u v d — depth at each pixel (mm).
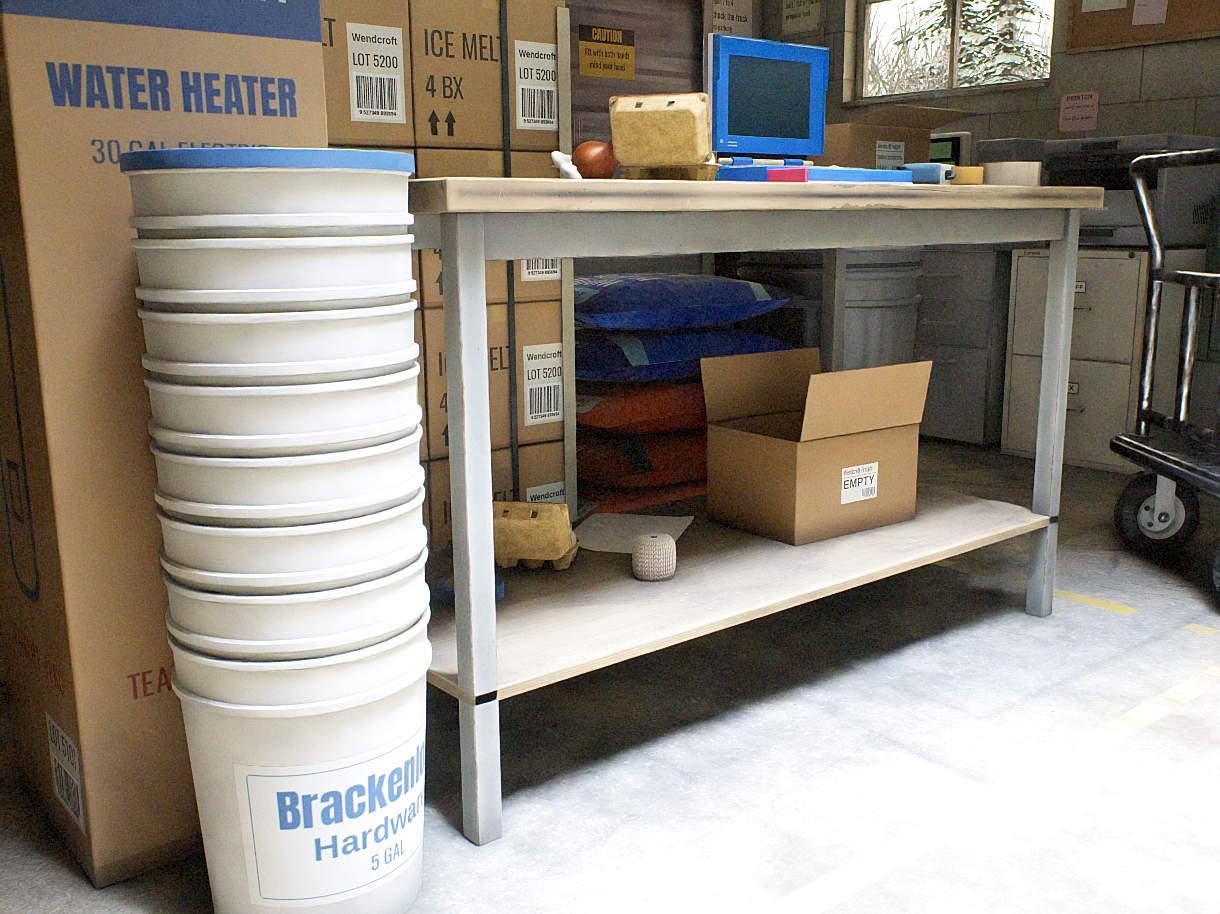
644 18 5006
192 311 1196
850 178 1955
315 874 1331
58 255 1336
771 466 2221
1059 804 1673
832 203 1784
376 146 2082
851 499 2265
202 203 1165
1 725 1972
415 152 2116
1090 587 2639
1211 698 2032
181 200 1171
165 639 1483
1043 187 2145
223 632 1262
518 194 1420
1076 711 1984
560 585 1981
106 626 1435
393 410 1291
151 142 1380
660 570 1987
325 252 1195
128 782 1483
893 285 2972
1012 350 4028
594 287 2597
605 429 2537
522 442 2361
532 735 1914
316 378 1216
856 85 5228
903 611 2492
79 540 1399
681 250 1656
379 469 1279
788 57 2114
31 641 1582
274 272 1180
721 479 2347
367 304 1242
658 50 5080
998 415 4156
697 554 2154
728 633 2372
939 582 2686
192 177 1161
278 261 1178
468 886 1483
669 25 5097
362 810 1338
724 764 1806
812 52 2152
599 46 4875
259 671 1262
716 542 2232
